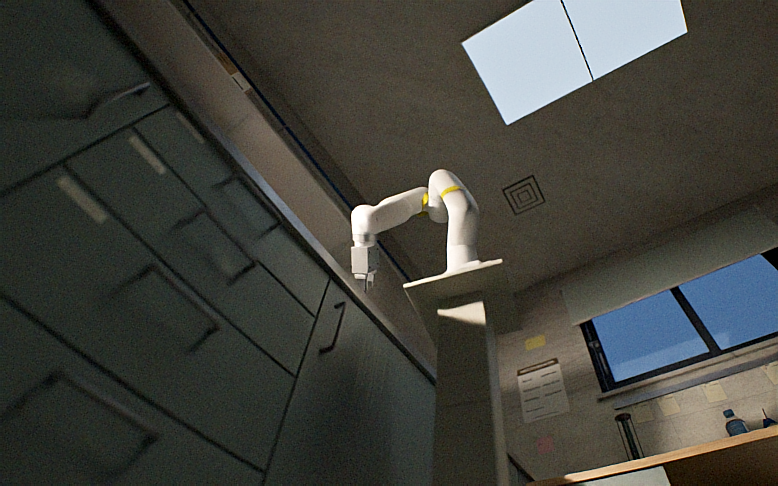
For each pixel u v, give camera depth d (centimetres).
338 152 252.8
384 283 247.3
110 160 49.4
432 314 86.2
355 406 75.9
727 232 216.1
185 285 53.5
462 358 68.1
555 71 201.0
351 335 85.4
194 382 48.3
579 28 185.0
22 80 41.4
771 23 168.8
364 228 110.2
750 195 229.1
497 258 291.9
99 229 44.6
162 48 140.5
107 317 41.5
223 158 71.6
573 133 225.2
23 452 29.3
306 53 213.8
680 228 249.3
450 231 100.1
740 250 202.2
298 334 70.8
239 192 72.1
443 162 249.2
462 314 76.9
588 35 186.4
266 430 55.0
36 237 37.4
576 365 228.3
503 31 191.9
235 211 69.1
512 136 232.2
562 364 235.3
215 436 47.4
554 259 286.2
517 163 243.0
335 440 66.6
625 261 254.1
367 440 74.2
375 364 88.7
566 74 201.1
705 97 198.2
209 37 179.0
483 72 207.3
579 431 196.5
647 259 242.9
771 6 164.1
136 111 56.5
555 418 211.2
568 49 192.6
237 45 206.9
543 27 187.6
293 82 225.6
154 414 41.7
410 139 242.0
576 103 213.5
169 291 50.7
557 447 197.5
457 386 63.7
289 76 223.4
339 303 83.9
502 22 189.1
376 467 72.7
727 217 229.8
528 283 303.6
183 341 49.5
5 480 27.3
